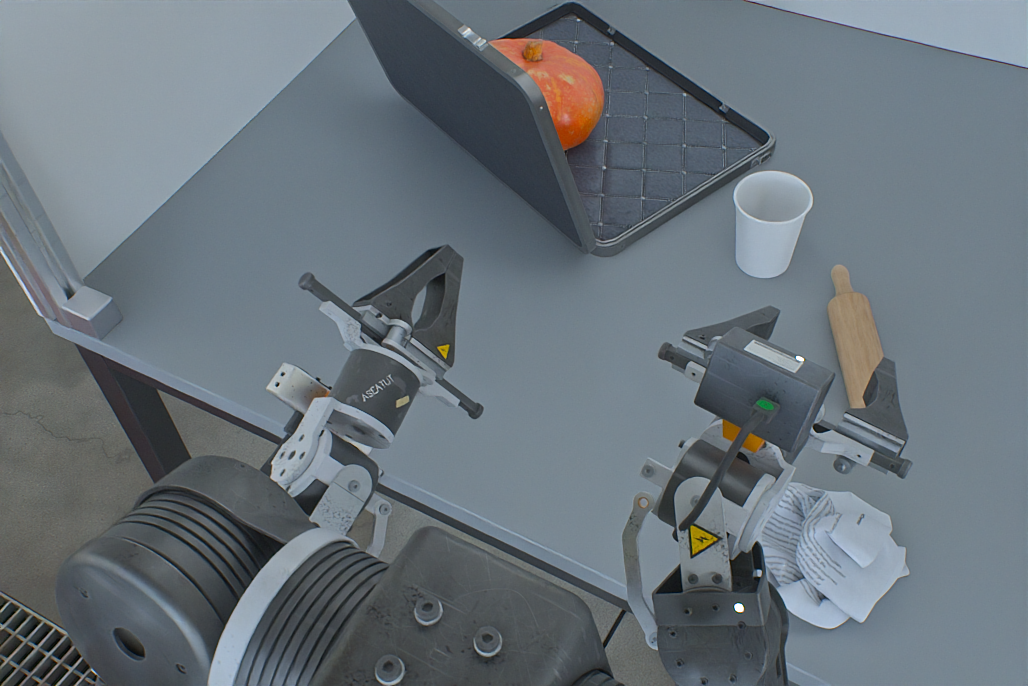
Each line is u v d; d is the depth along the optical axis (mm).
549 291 1269
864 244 1286
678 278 1270
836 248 1285
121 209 1330
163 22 1287
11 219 1146
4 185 1137
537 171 1198
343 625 525
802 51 1503
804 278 1260
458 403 876
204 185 1406
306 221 1359
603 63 1502
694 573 673
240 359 1232
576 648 500
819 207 1326
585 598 1857
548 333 1231
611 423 1153
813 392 660
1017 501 1077
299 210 1371
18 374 2215
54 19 1160
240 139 1456
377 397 804
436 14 1115
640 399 1170
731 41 1525
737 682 659
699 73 1488
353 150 1433
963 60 1470
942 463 1105
